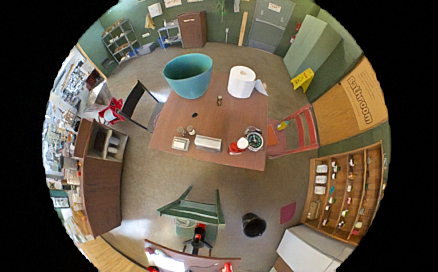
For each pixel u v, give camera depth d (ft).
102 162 2.581
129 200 3.715
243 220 3.448
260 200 3.949
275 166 4.306
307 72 4.051
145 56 6.525
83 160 1.521
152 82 5.403
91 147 2.666
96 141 2.870
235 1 2.045
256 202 3.930
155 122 3.115
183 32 4.728
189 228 2.377
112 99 3.543
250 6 2.366
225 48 6.462
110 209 2.579
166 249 1.386
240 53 6.297
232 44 6.749
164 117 2.092
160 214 1.375
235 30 5.237
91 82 5.049
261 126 2.080
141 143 4.437
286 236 3.058
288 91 5.433
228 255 3.190
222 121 2.084
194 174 4.186
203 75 1.488
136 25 3.031
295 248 2.044
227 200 3.956
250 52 6.440
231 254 3.208
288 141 4.600
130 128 4.619
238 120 2.097
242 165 1.890
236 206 3.893
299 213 3.688
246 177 4.190
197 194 3.993
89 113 5.032
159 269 1.087
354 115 1.737
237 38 6.093
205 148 1.772
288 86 5.563
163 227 3.516
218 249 3.306
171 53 6.321
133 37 4.449
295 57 4.428
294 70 4.995
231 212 3.827
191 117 2.095
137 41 5.248
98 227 1.304
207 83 1.808
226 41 6.630
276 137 3.038
